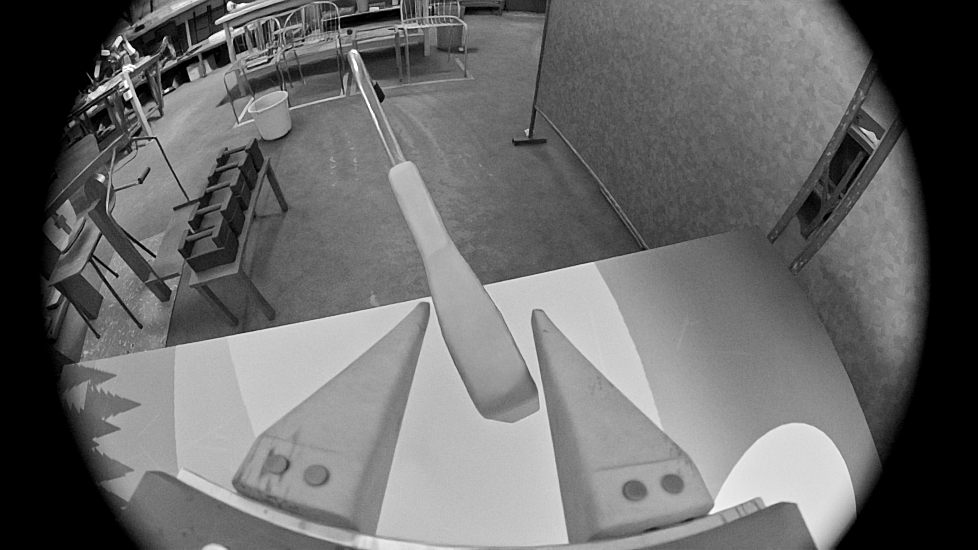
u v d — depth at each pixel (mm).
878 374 296
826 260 429
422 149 1771
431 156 1732
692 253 436
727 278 412
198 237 796
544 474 265
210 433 249
